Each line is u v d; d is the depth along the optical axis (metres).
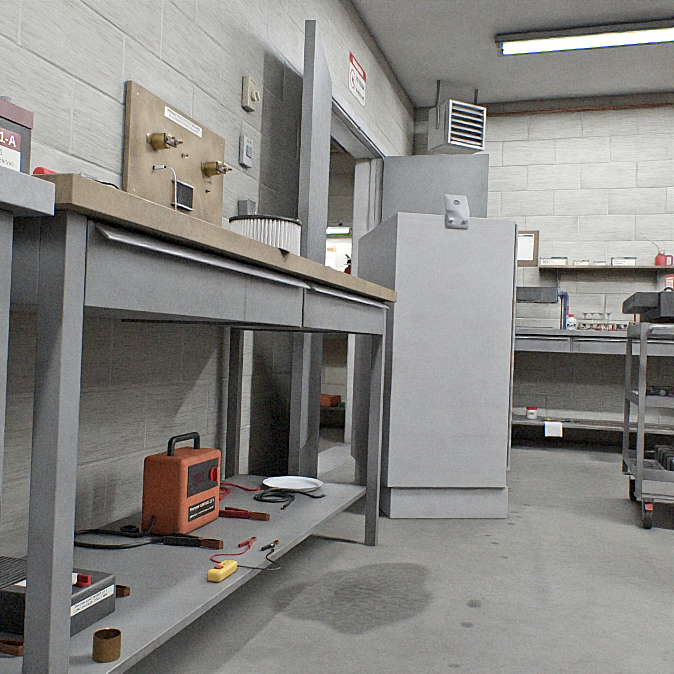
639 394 2.919
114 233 0.961
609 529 2.874
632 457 3.497
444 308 2.935
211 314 1.267
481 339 2.961
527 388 5.666
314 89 2.932
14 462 1.685
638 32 4.299
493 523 2.901
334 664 1.574
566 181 5.609
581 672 1.581
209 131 2.503
